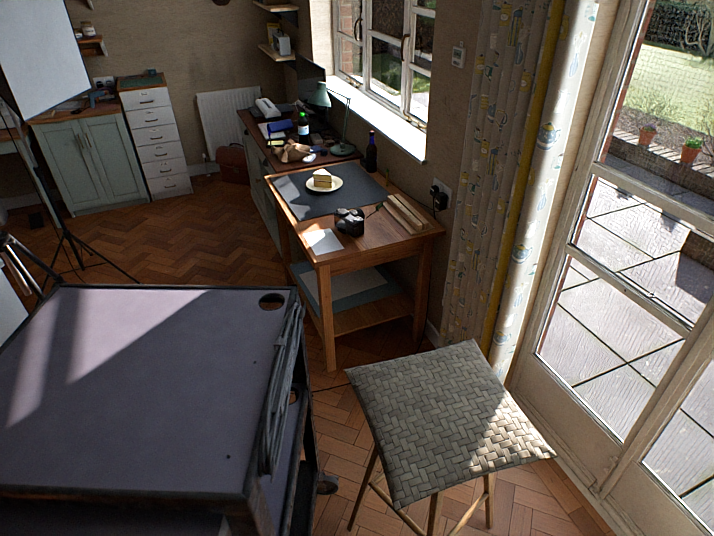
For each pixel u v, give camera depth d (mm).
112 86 3510
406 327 2551
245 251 3176
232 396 908
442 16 1675
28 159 3117
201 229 3419
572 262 3038
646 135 4183
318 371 2300
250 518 765
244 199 3799
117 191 3590
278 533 1053
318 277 1939
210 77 3788
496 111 1341
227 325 1073
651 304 1348
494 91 1327
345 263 1939
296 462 1191
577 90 1172
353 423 2054
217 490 753
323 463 1898
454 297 1868
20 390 922
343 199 2219
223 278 2929
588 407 1727
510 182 1370
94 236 3354
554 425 1918
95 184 3487
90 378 947
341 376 2273
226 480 767
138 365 975
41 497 756
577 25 1036
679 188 3909
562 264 1673
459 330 1914
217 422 860
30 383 937
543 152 1218
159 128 3482
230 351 1006
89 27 3163
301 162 2598
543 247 1657
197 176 4172
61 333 1056
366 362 2346
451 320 1946
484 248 1575
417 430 1158
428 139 1991
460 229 1715
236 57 3782
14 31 1873
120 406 890
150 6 3349
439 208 1958
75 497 751
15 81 1898
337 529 1684
